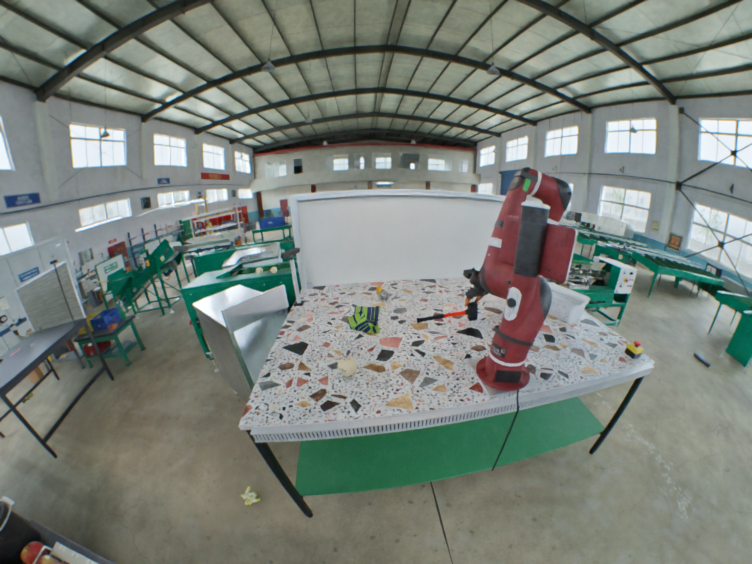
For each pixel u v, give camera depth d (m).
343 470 1.170
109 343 2.109
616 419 1.236
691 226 6.484
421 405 0.816
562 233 0.611
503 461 1.217
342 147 22.686
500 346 0.838
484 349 1.104
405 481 1.132
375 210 1.607
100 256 5.825
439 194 1.587
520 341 0.796
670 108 4.745
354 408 0.797
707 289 6.127
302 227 1.565
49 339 0.994
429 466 1.207
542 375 0.944
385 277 1.872
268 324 1.386
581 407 1.522
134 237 7.740
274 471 0.856
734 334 2.068
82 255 4.617
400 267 1.854
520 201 0.800
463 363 1.015
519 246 0.691
